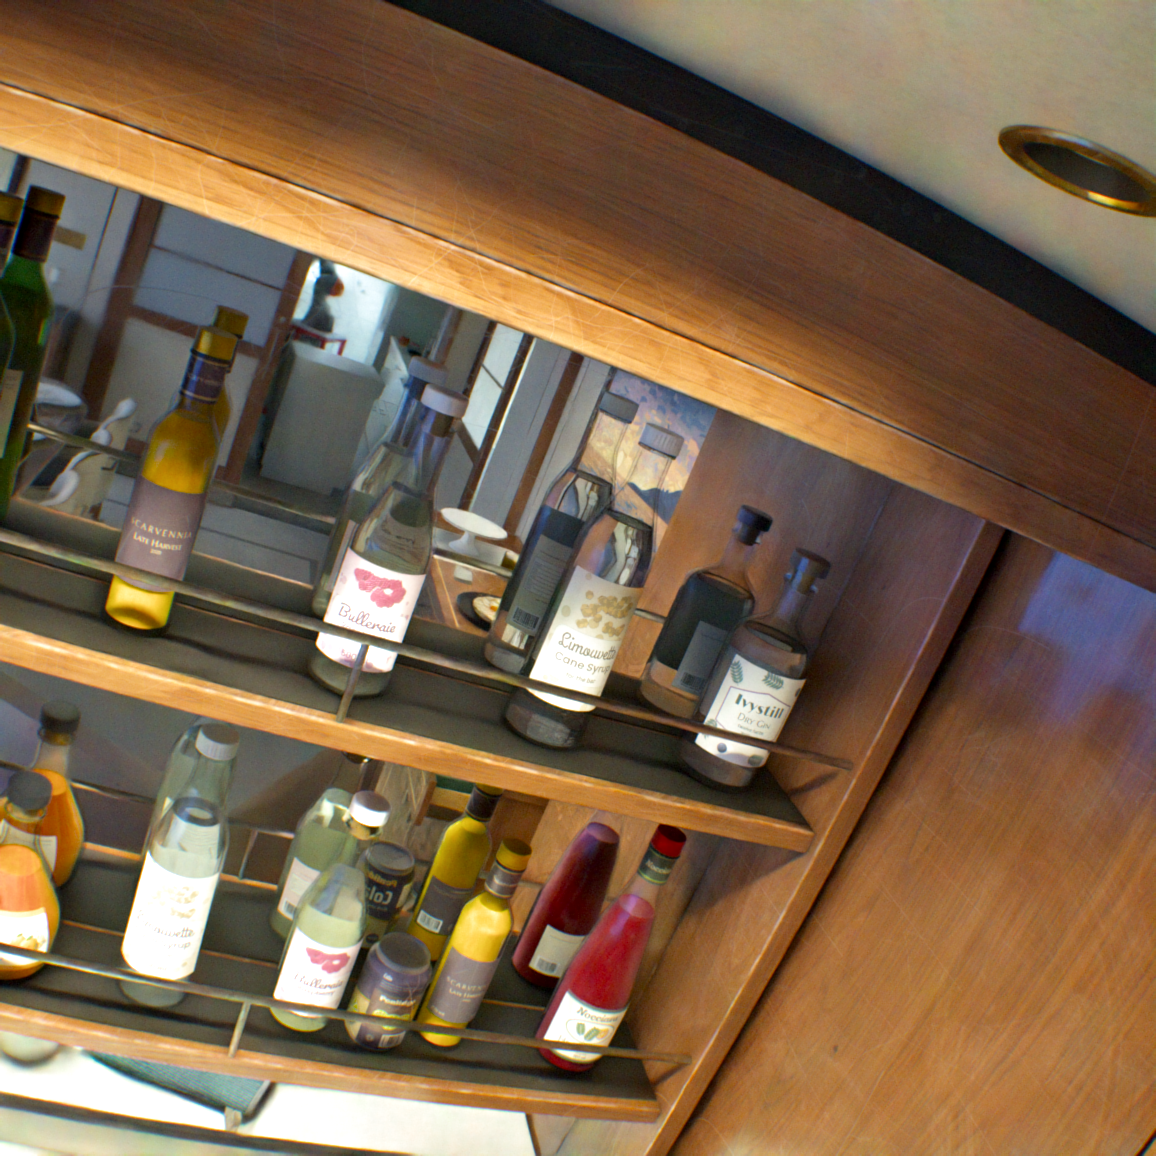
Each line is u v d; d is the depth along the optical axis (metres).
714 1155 1.058
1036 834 0.806
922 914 0.898
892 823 0.973
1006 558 0.931
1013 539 0.929
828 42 0.394
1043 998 0.747
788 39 0.413
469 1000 1.025
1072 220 0.495
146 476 0.778
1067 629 0.839
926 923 0.890
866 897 0.974
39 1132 1.057
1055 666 0.840
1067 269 0.614
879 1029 0.900
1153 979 0.665
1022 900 0.798
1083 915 0.738
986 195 0.529
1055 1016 0.731
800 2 0.361
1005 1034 0.769
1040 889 0.785
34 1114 1.047
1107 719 0.774
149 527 0.780
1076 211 0.474
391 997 0.978
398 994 0.978
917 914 0.904
